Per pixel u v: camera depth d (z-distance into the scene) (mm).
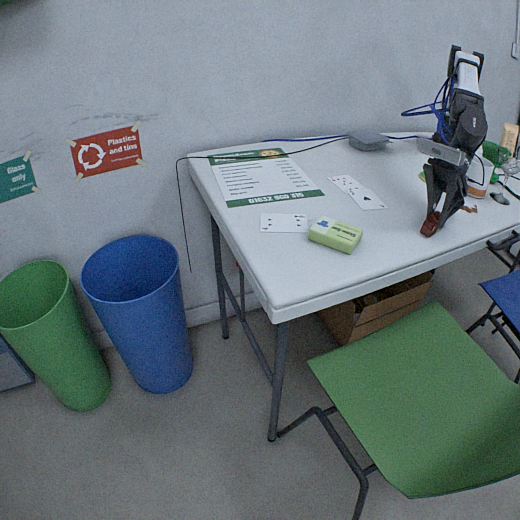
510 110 1347
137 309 832
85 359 952
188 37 749
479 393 615
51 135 762
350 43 902
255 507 815
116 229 1017
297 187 744
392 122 1149
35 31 566
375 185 764
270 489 864
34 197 840
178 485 865
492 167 682
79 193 898
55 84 684
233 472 911
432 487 414
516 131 844
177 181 1004
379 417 604
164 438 996
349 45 906
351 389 660
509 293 860
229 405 1108
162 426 1032
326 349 1292
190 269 1155
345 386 666
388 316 1234
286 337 644
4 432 906
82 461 888
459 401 611
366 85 1018
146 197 995
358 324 1172
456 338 743
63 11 568
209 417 1069
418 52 988
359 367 706
